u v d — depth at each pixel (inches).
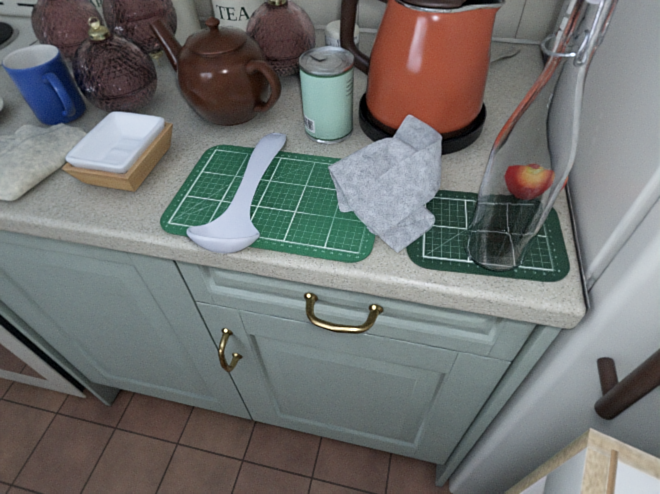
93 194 22.81
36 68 24.31
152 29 26.07
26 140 23.93
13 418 51.10
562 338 20.39
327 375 31.40
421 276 18.72
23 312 35.87
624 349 18.31
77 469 47.26
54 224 21.65
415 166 20.81
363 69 25.75
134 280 27.51
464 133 24.34
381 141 21.58
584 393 21.85
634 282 15.37
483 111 25.25
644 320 16.63
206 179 23.13
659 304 15.78
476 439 32.65
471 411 30.26
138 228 21.10
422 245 19.71
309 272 19.57
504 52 31.26
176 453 48.02
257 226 20.77
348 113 24.16
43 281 30.39
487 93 28.03
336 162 21.45
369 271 18.99
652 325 16.74
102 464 47.51
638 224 16.17
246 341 30.06
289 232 20.45
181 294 27.00
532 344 21.49
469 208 21.16
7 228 22.91
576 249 19.70
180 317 29.58
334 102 23.07
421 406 32.26
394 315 23.60
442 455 38.87
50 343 40.45
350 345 26.97
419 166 20.85
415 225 20.30
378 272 18.94
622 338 17.78
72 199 22.61
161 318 31.06
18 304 34.75
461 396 28.81
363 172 21.24
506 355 23.65
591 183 19.89
